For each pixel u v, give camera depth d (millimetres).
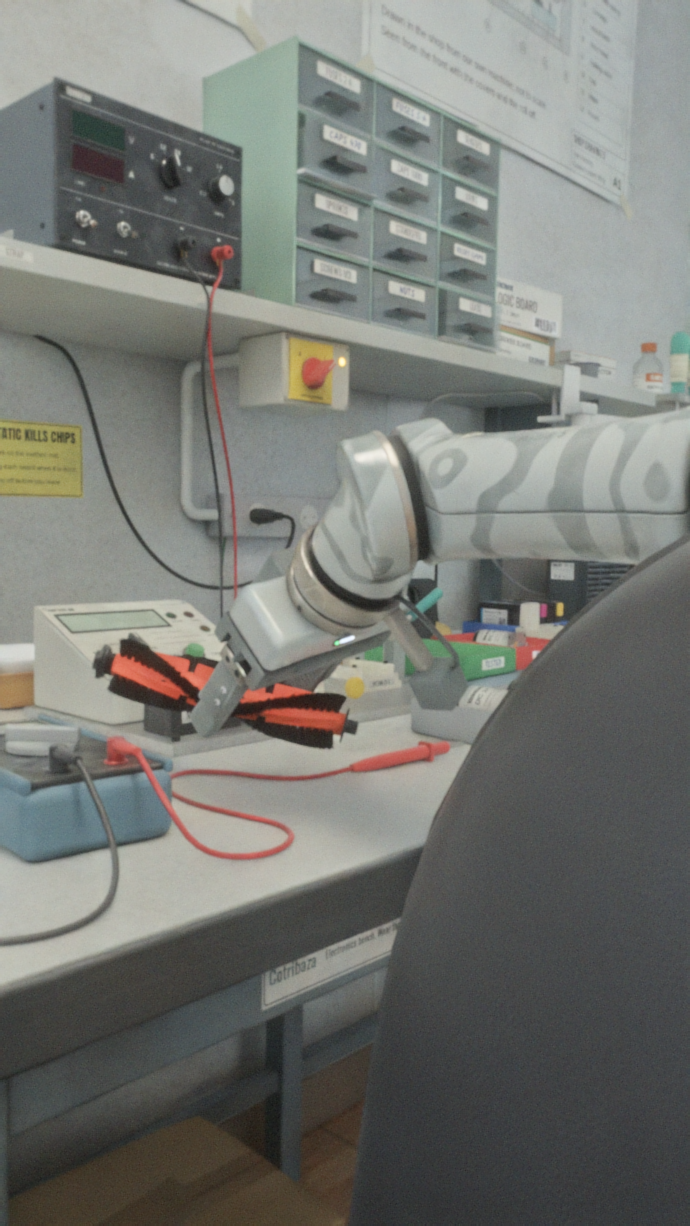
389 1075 301
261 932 473
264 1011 520
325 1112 1674
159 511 1359
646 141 2227
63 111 923
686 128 2356
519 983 255
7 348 1187
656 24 2221
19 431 1204
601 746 248
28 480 1217
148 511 1346
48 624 885
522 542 462
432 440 510
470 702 863
